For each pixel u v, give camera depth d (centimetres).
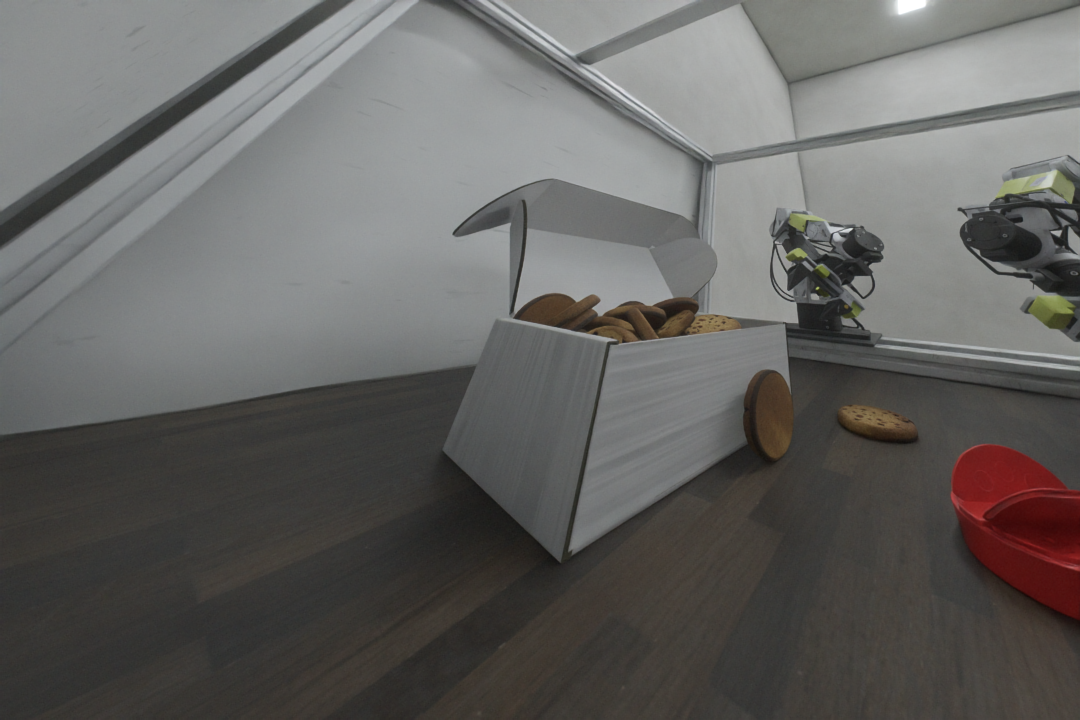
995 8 262.2
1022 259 35.0
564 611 11.3
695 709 8.8
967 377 45.4
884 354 51.1
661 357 20.5
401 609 11.1
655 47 121.2
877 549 14.7
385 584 11.9
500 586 12.1
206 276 27.8
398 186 40.7
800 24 287.1
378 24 39.1
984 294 188.3
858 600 12.2
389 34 44.6
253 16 24.3
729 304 116.8
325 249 33.9
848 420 27.7
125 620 10.3
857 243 55.7
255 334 29.0
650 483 17.2
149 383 24.5
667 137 95.8
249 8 20.1
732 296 120.3
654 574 12.9
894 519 16.8
